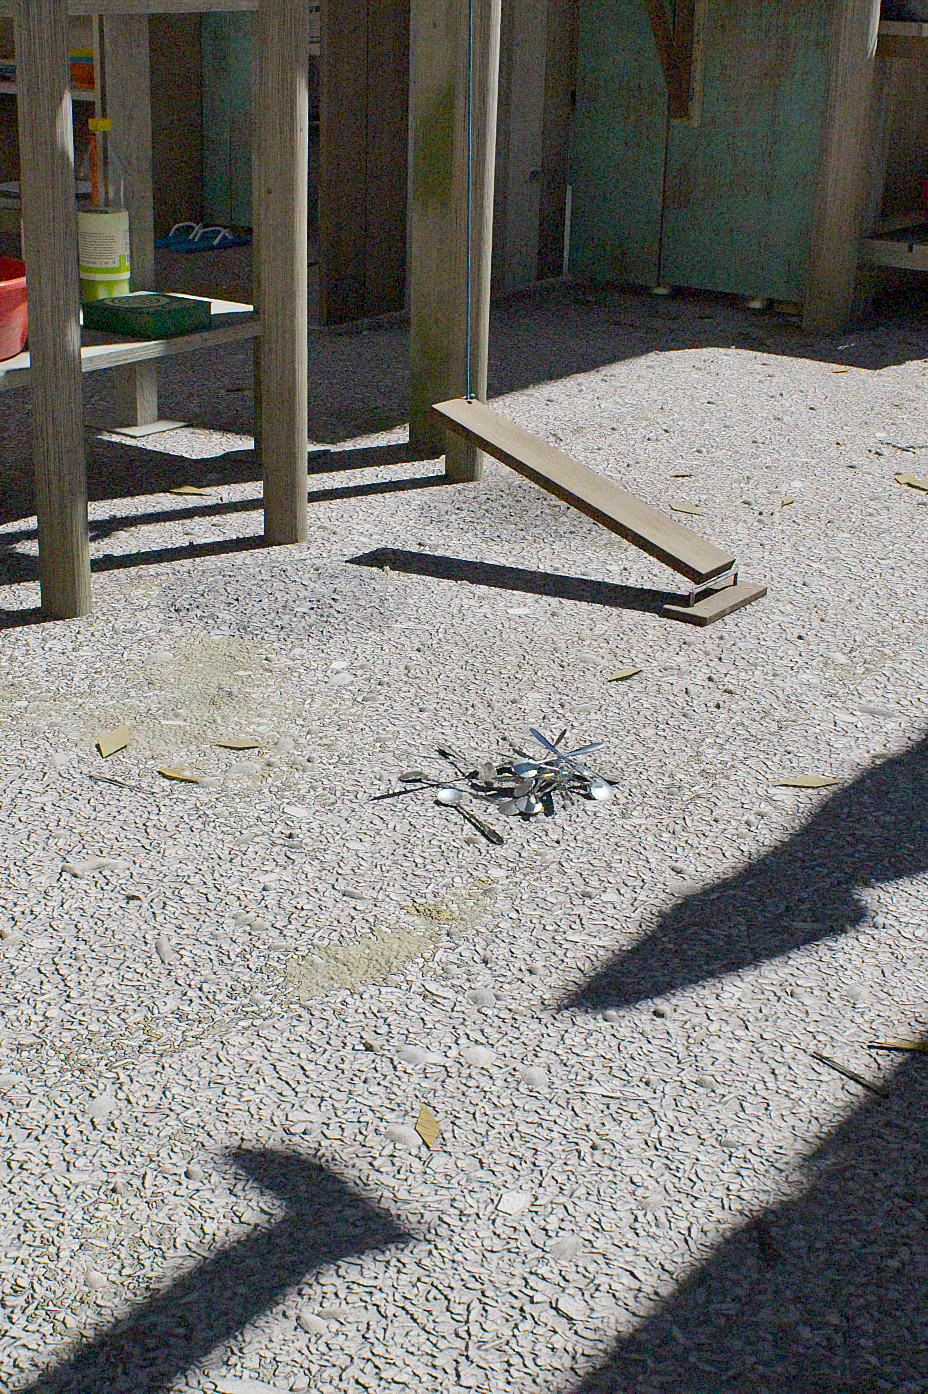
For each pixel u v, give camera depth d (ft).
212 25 17.456
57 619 8.200
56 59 7.451
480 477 10.419
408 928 5.773
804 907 5.974
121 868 6.086
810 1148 4.792
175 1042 5.154
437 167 10.373
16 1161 4.649
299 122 8.617
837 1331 4.165
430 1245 4.400
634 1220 4.506
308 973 5.511
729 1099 4.983
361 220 13.836
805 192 14.714
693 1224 4.498
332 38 13.154
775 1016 5.370
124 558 8.996
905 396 12.603
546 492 10.182
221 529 9.460
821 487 10.482
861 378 13.072
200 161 17.910
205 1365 4.013
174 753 6.931
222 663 7.774
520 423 11.624
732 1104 4.962
